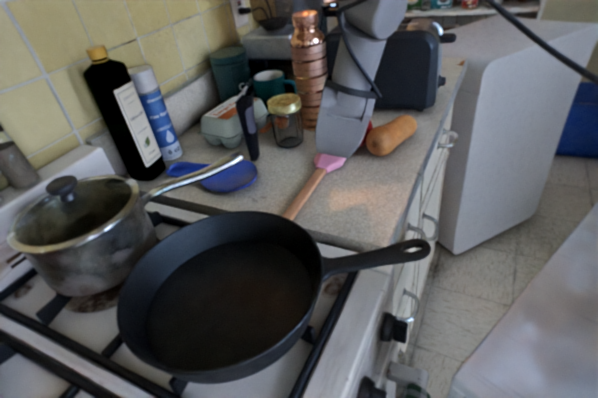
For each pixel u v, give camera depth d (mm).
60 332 536
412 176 689
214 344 444
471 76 1247
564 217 1822
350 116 606
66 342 506
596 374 356
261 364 395
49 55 673
